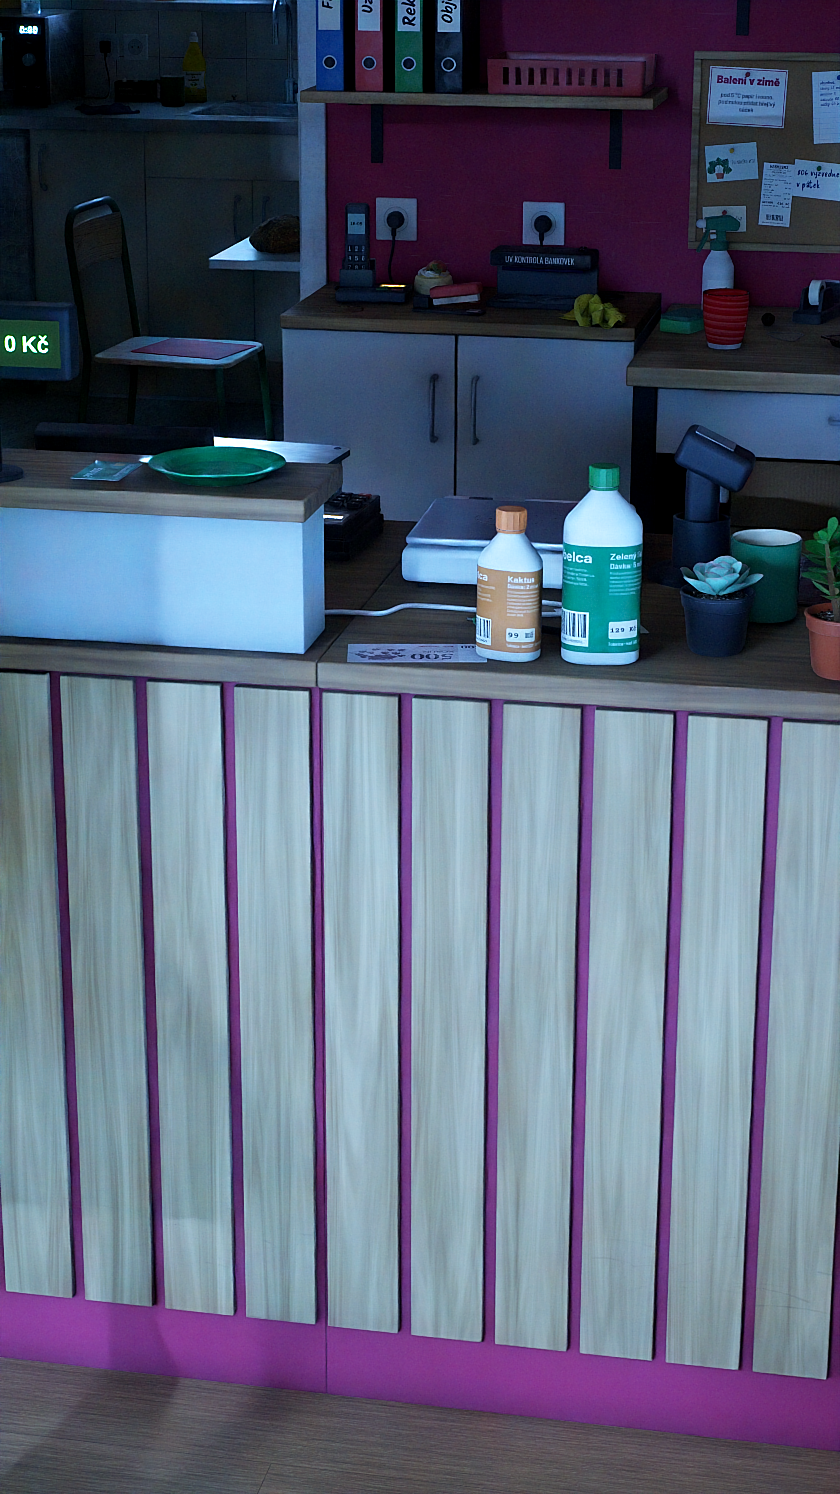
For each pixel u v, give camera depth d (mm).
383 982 3102
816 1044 3020
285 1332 3285
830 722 2910
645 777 2964
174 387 9001
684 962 3021
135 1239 3273
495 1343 3219
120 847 3116
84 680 3061
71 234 7147
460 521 3334
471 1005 3089
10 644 3062
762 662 2997
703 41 5333
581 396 5182
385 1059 3132
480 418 5234
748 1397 3187
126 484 2962
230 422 8673
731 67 5325
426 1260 3202
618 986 3046
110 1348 3342
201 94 9119
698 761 2946
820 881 2961
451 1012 3097
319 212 5574
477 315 5225
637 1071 3074
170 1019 3172
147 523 3011
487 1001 3097
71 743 3088
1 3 9249
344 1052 3140
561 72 5180
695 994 3031
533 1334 3205
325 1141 3194
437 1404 3274
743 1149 3077
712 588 3002
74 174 8779
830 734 2907
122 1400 3288
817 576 2908
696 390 4857
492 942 3073
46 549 3045
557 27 5380
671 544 3488
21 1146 3265
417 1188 3175
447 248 5559
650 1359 3184
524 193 5493
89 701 3067
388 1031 3120
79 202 8804
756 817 2953
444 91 5228
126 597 3043
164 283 8831
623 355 5142
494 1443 3202
